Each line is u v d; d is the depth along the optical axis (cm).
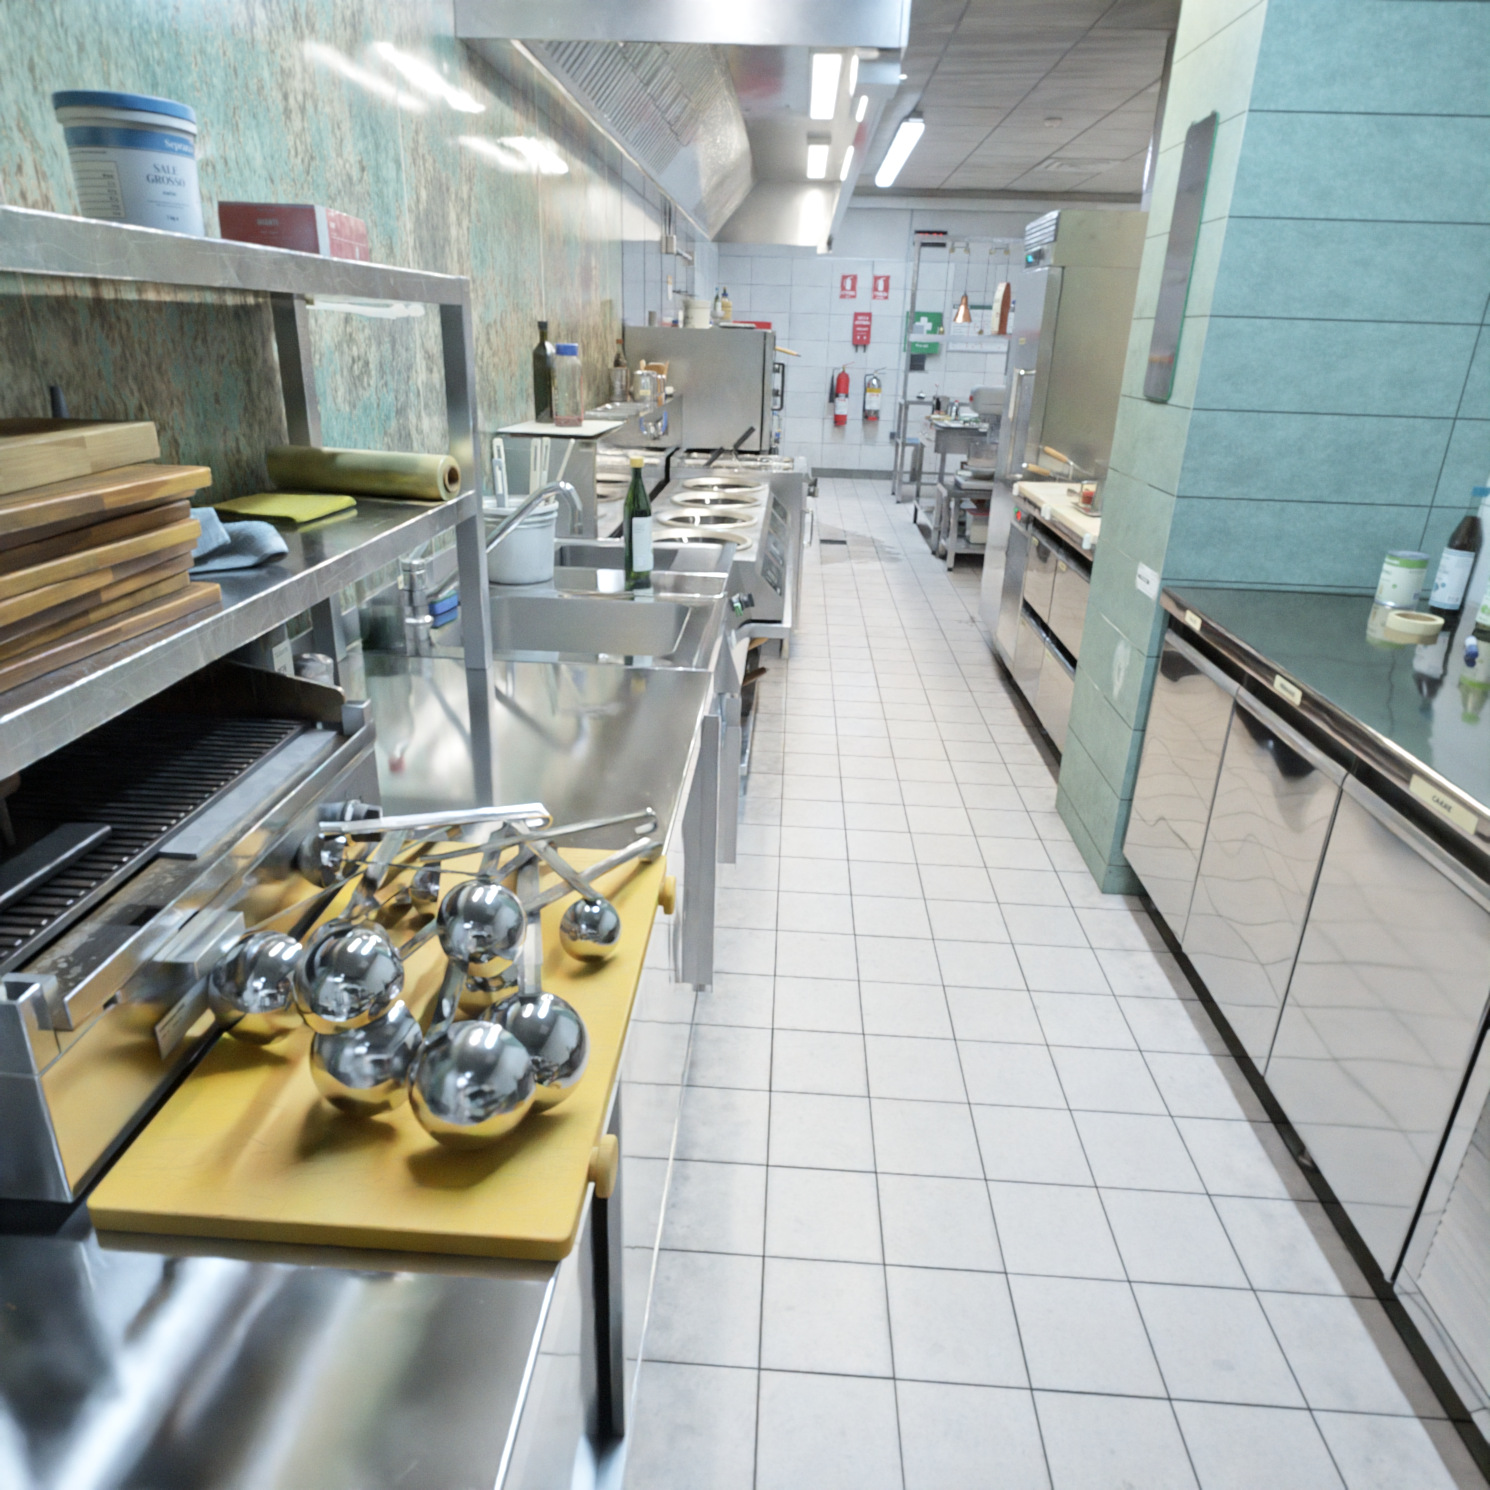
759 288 1023.1
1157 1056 221.5
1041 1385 151.0
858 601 589.2
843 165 579.8
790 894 280.3
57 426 89.8
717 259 1003.9
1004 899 281.4
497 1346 61.3
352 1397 58.2
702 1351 154.3
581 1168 71.8
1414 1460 142.4
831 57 408.2
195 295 143.3
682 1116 200.2
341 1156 72.2
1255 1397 150.3
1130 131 687.6
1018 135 713.6
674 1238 173.3
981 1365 153.6
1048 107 624.7
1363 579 250.3
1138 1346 157.3
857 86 248.7
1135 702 266.3
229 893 83.8
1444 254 223.7
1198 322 236.5
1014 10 442.1
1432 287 226.2
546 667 182.5
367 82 195.3
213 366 148.5
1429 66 211.4
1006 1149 194.7
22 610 74.2
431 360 236.5
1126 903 281.5
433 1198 69.0
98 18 121.2
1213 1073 216.8
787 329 1035.6
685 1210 178.9
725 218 773.3
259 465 162.7
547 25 240.1
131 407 130.7
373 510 148.1
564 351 293.1
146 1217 67.4
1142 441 270.7
